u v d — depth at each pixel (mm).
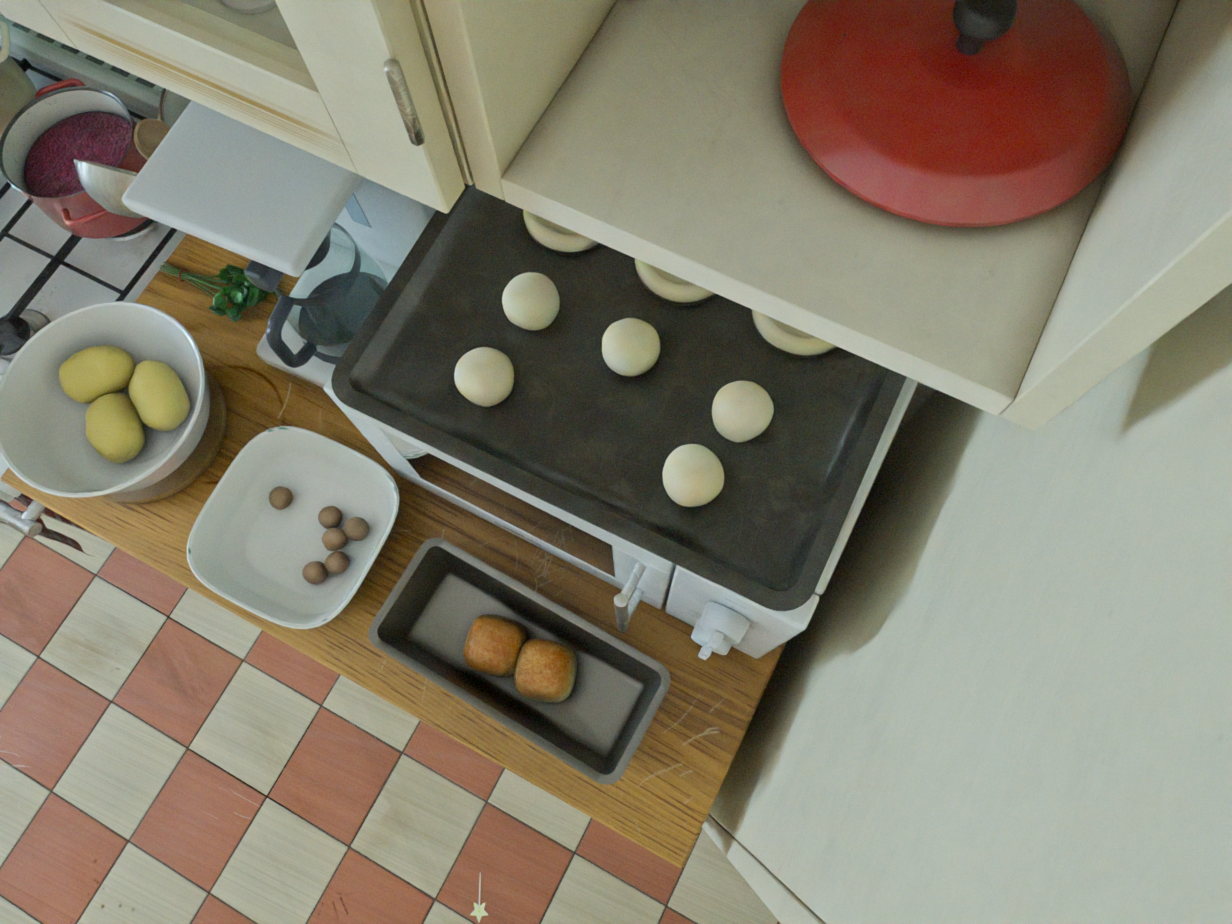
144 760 1715
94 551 1855
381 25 308
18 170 1021
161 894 1637
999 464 538
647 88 418
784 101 401
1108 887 228
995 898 284
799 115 395
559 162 406
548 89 409
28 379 919
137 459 947
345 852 1650
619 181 401
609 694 866
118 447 911
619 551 704
